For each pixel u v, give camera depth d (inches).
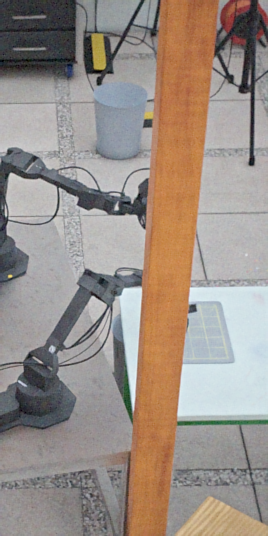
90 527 141.87
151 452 115.18
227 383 129.03
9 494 146.33
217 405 126.16
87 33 256.93
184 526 96.08
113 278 126.88
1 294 143.51
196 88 89.27
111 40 253.87
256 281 182.12
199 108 90.40
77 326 138.24
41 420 124.75
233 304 140.58
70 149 215.94
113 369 165.48
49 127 222.71
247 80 214.76
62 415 125.34
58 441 122.63
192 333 135.96
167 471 116.98
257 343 134.58
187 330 136.42
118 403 127.29
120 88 212.79
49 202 201.19
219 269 184.71
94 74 240.65
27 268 147.87
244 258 187.07
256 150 214.89
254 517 142.80
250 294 142.16
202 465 150.00
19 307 141.35
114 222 195.91
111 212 135.33
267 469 149.58
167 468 116.70
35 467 120.19
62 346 123.75
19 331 137.60
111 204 134.81
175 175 94.34
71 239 192.10
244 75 214.07
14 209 199.52
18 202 201.30
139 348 109.73
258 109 227.57
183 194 95.53
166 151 92.87
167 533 140.89
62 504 144.87
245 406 125.98
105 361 133.02
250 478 148.13
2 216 140.72
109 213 135.42
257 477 148.28
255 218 196.43
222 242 190.79
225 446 152.73
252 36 206.25
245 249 189.10
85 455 120.92
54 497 145.83
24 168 136.35
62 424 124.71
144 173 208.67
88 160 212.58
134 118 206.90
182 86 89.15
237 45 251.13
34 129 222.15
